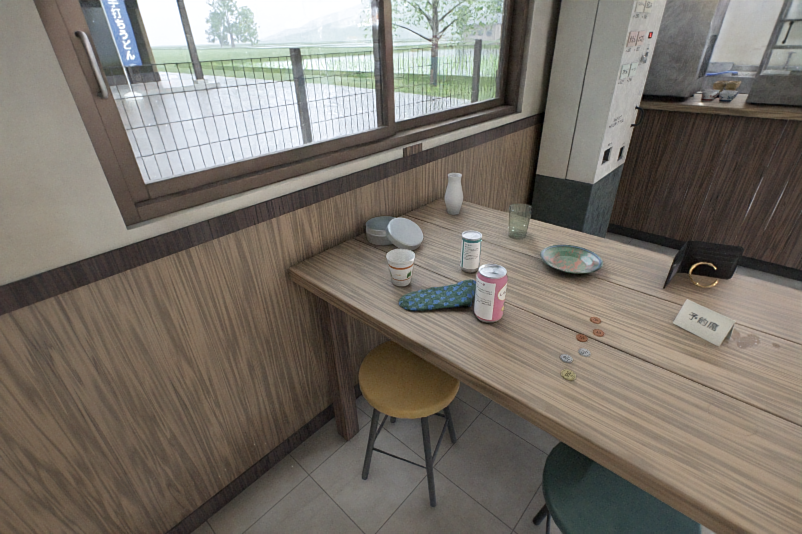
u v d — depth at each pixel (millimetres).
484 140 1708
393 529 1183
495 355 793
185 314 963
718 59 4187
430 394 1079
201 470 1151
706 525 542
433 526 1187
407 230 1202
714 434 626
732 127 2191
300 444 1440
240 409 1187
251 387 1191
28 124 656
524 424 1487
